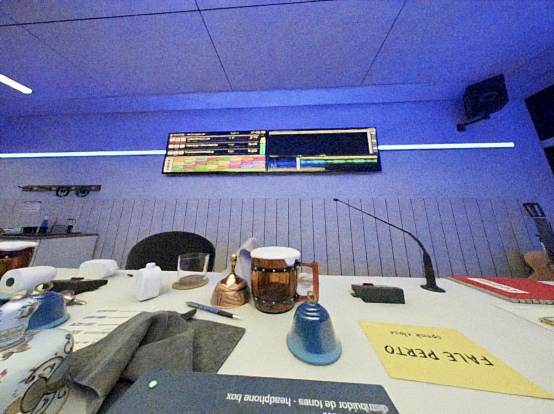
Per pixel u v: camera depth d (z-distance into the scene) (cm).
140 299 33.6
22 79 149.1
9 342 13.6
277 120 180.2
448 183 153.5
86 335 23.6
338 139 161.4
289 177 164.6
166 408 11.3
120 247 159.0
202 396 12.1
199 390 12.5
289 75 143.3
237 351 21.0
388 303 33.8
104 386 14.1
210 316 28.7
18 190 180.8
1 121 199.2
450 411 14.5
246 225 156.2
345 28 108.3
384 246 144.4
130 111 191.6
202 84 153.3
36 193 178.8
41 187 169.7
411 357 20.2
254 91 161.1
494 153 157.1
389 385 16.7
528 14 100.5
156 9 99.3
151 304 32.8
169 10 99.7
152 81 150.3
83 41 117.2
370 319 28.2
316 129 165.4
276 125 178.9
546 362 19.7
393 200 152.8
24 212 174.0
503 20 103.5
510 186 149.4
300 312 22.6
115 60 130.9
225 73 142.3
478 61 129.8
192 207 163.6
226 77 145.7
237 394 12.3
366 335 24.1
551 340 23.4
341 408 11.4
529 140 157.4
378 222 149.3
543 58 127.1
